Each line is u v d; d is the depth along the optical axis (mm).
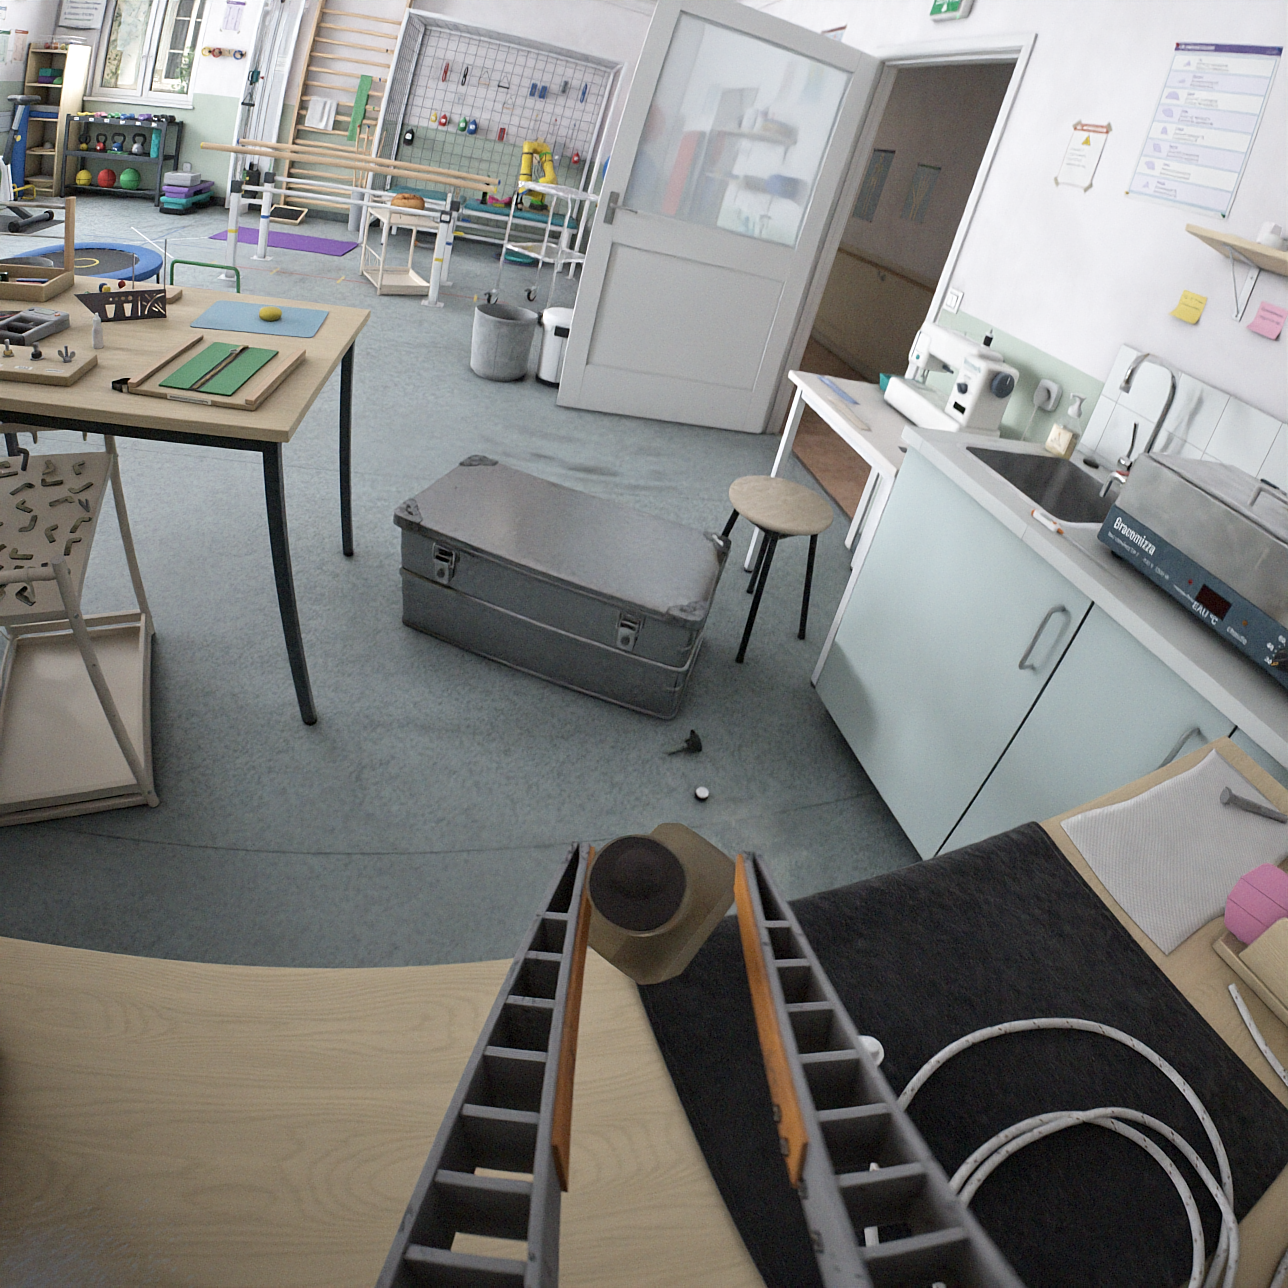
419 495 1434
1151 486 1042
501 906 927
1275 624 829
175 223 3526
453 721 1262
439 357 3065
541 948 90
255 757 923
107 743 711
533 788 1198
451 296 4061
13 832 449
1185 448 1497
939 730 1279
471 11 4829
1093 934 403
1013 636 1148
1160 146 1607
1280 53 1293
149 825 663
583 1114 210
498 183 4155
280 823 840
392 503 1872
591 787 1262
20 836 455
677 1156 204
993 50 2230
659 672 1477
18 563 521
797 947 101
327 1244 93
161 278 2606
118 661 865
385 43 4568
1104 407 1717
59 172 3029
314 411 2149
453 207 4056
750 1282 149
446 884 916
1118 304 1715
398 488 1957
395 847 930
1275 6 1291
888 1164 60
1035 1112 263
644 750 1416
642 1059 250
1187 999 357
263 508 1560
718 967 316
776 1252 165
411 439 2265
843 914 377
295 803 893
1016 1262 172
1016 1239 185
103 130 3326
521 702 1400
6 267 732
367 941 743
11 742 551
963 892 419
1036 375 1954
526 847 1063
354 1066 178
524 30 5159
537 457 2513
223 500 1496
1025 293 2019
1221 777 628
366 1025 201
